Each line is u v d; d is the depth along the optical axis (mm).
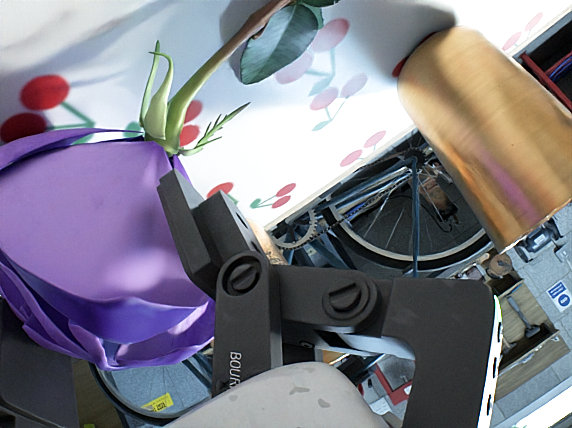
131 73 180
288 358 105
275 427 66
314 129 288
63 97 173
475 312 76
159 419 1585
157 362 132
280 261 310
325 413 65
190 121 223
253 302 93
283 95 242
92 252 125
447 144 243
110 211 133
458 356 72
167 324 129
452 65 240
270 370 78
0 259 129
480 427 65
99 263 123
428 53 250
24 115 171
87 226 129
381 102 303
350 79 261
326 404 66
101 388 1712
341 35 224
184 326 143
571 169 196
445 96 241
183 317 132
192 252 108
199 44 185
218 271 106
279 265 103
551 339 2850
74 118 185
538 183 202
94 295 120
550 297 2954
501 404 2860
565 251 2981
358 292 88
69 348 126
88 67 168
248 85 221
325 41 222
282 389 71
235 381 83
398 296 86
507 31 313
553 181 198
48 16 143
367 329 86
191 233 113
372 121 320
